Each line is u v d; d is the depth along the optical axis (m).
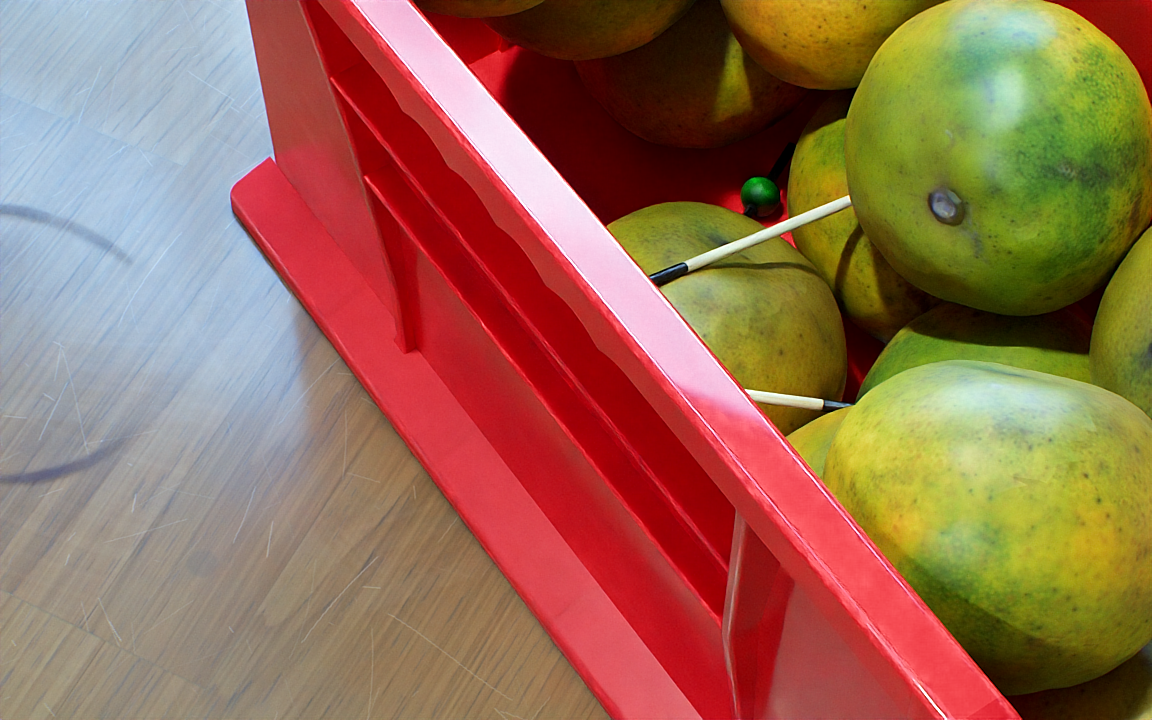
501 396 0.667
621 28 0.674
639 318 0.526
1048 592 0.492
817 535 0.495
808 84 0.671
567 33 0.676
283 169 0.753
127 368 0.728
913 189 0.603
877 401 0.519
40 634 0.677
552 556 0.680
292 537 0.695
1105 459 0.495
